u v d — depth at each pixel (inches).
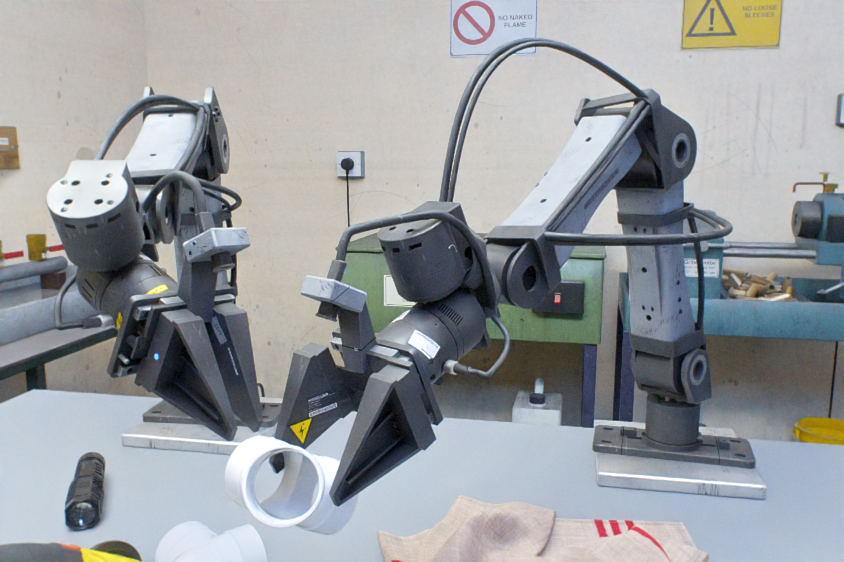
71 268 82.97
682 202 32.71
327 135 105.10
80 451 38.29
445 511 31.78
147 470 35.96
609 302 100.31
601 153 27.35
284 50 104.47
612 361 101.50
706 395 35.39
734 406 98.94
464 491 33.69
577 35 95.74
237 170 108.92
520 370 104.51
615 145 27.57
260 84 106.04
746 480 33.28
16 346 57.96
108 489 33.89
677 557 26.98
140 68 107.73
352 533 29.91
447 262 23.82
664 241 25.74
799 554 28.33
